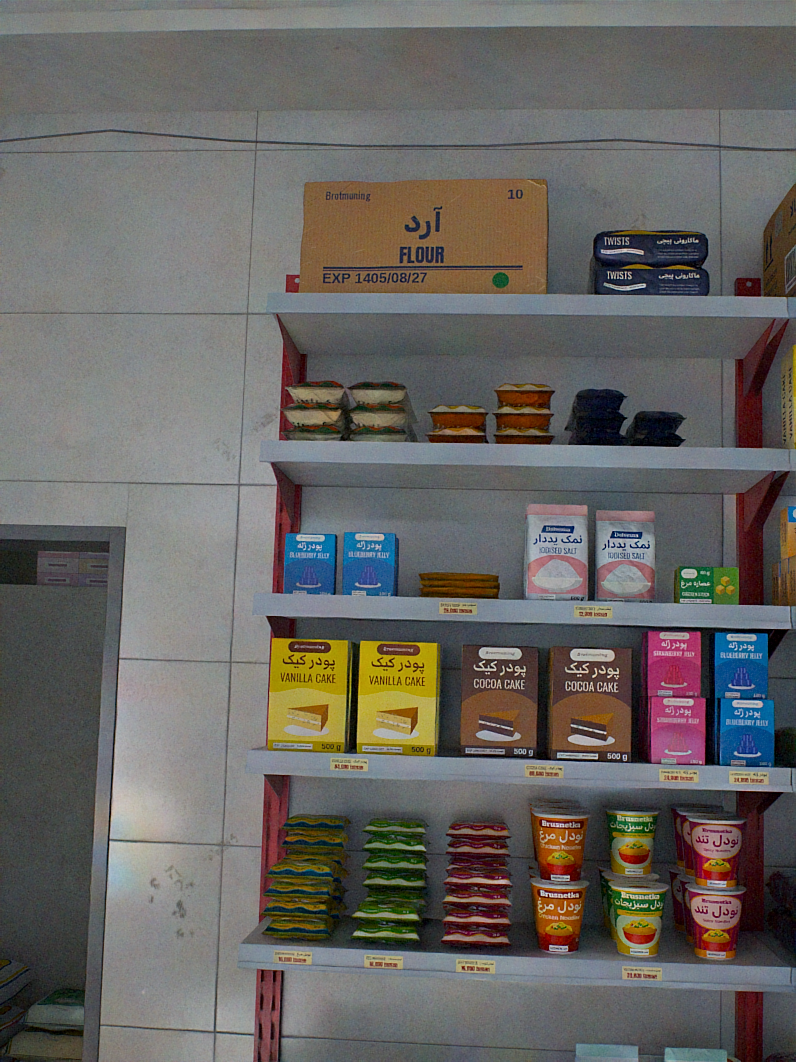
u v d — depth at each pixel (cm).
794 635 223.5
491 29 202.9
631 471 206.4
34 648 499.2
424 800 224.8
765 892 218.2
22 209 245.4
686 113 237.6
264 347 237.9
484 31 203.6
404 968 190.1
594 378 232.3
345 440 213.9
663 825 221.1
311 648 199.1
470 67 223.9
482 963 189.2
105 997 224.5
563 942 191.8
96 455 237.7
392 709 196.9
